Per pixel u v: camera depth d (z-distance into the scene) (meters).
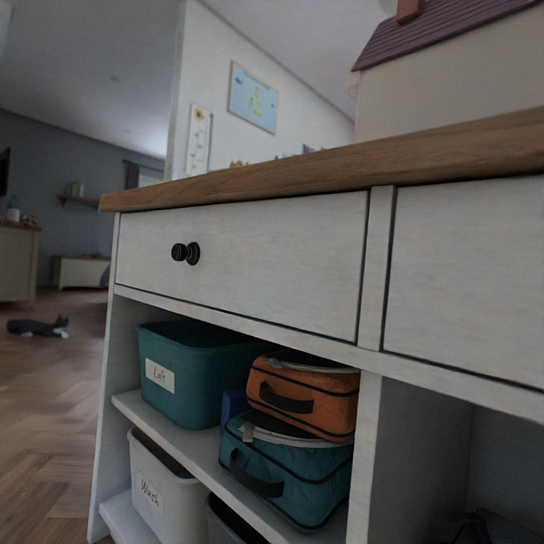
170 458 0.790
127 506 0.696
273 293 0.386
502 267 0.237
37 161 4.603
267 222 0.399
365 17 2.211
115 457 0.719
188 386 0.576
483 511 0.456
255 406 0.497
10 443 1.019
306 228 0.359
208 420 0.595
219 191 0.414
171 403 0.610
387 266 0.297
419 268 0.276
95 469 0.700
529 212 0.229
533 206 0.227
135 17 2.406
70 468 0.925
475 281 0.248
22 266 3.045
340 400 0.409
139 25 2.485
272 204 0.395
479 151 0.223
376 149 0.274
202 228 0.489
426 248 0.273
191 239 0.506
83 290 4.783
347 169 0.292
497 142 0.216
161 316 0.778
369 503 0.308
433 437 0.451
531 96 0.680
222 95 2.388
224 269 0.449
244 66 2.521
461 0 0.843
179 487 0.569
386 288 0.299
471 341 0.248
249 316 0.432
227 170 0.406
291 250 0.371
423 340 0.271
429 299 0.270
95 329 2.537
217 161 2.397
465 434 0.611
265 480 0.410
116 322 0.701
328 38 2.442
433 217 0.271
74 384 1.488
